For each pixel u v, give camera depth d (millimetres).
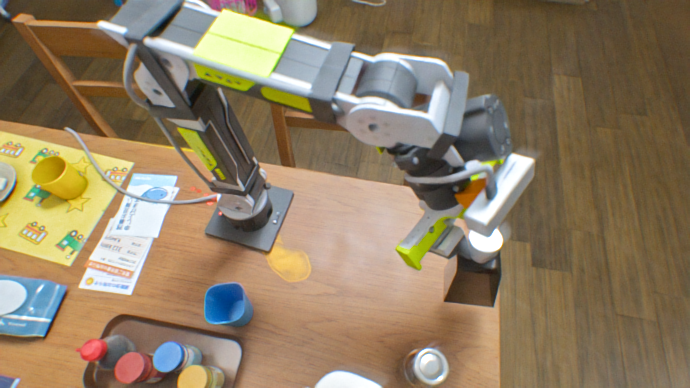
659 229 1513
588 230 1508
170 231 745
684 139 1725
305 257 722
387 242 738
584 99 1834
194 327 642
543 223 1521
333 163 1650
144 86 392
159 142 1695
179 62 338
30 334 632
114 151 834
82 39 887
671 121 1774
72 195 765
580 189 1597
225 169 523
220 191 599
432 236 418
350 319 669
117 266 709
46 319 648
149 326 657
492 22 2095
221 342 645
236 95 1830
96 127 1129
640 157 1676
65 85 999
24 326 626
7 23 2062
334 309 677
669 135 1735
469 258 472
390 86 322
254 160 600
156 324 658
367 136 349
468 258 473
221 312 641
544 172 1636
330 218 761
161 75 356
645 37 2047
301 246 733
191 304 679
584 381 1252
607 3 2181
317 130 1734
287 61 337
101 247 726
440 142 321
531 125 1757
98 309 674
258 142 1700
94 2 2151
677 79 1902
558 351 1295
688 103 1827
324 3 2162
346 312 674
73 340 649
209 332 645
